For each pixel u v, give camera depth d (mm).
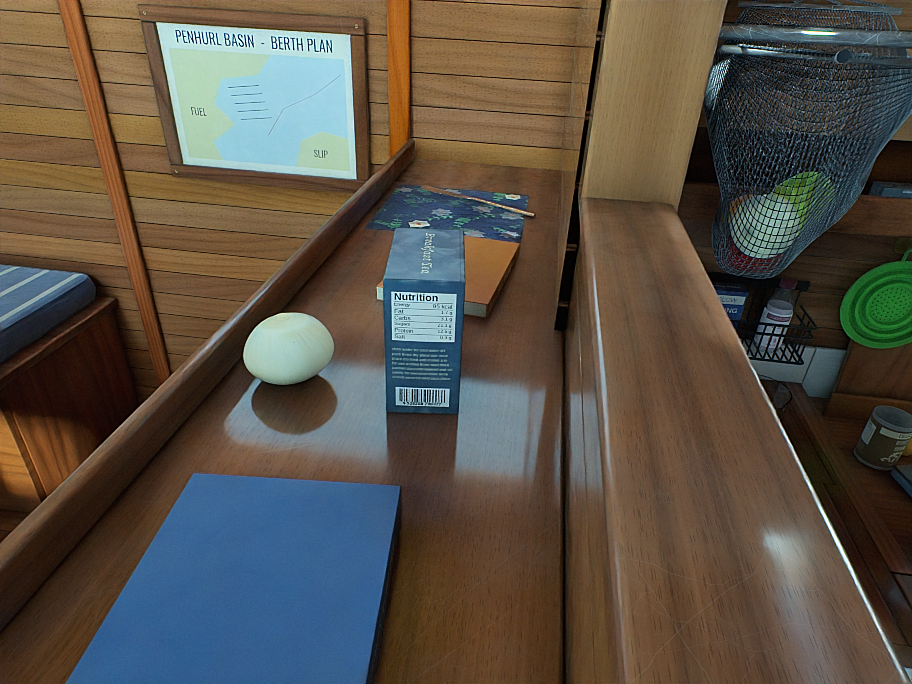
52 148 1431
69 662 329
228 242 1487
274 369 523
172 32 1252
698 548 200
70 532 384
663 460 237
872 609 184
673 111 486
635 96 484
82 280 1541
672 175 511
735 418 262
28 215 1534
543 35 1159
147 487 441
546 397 558
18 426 1361
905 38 485
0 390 1303
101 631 315
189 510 387
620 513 212
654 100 484
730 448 245
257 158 1360
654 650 169
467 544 408
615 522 209
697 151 1237
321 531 376
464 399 550
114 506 424
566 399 543
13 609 346
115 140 1397
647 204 518
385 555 363
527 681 330
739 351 311
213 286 1559
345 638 317
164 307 1616
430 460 478
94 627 347
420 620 359
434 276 469
